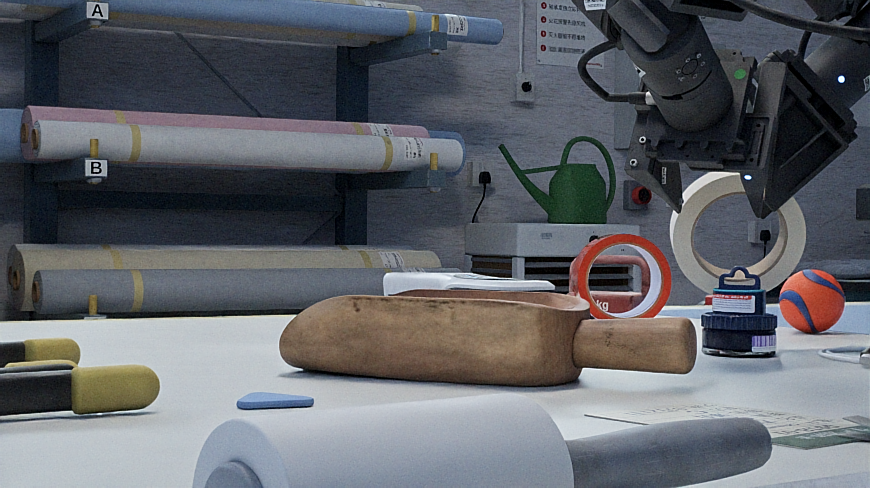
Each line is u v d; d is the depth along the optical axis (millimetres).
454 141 4209
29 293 3669
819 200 5719
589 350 921
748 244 5535
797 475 594
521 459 407
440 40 4082
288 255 4056
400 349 929
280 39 4296
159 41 4336
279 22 3979
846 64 1185
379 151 4058
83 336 1284
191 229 4398
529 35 5009
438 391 884
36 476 572
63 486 551
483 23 4298
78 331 1343
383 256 4199
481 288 1234
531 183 4719
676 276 5359
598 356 920
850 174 5803
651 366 909
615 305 1585
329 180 4631
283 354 969
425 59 4802
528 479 406
